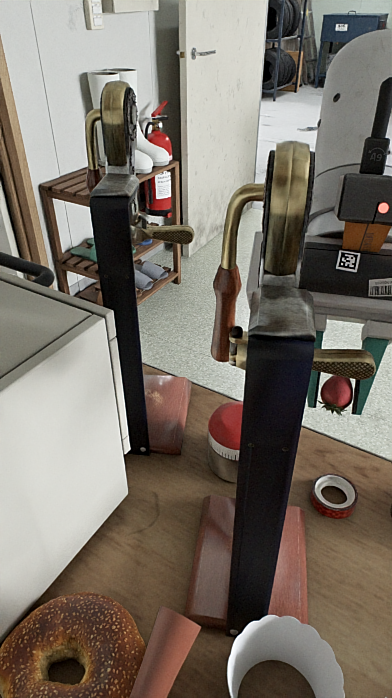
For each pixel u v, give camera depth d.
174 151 2.673
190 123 2.383
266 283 0.235
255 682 0.343
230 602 0.336
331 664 0.316
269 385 0.216
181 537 0.432
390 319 0.320
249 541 0.290
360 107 0.319
